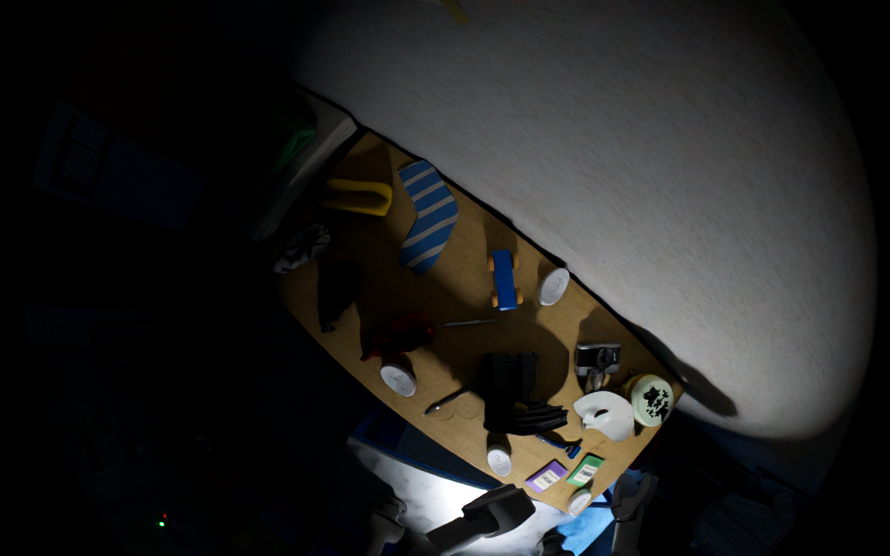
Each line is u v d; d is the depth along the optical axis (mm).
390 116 495
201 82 527
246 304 1520
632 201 241
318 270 608
